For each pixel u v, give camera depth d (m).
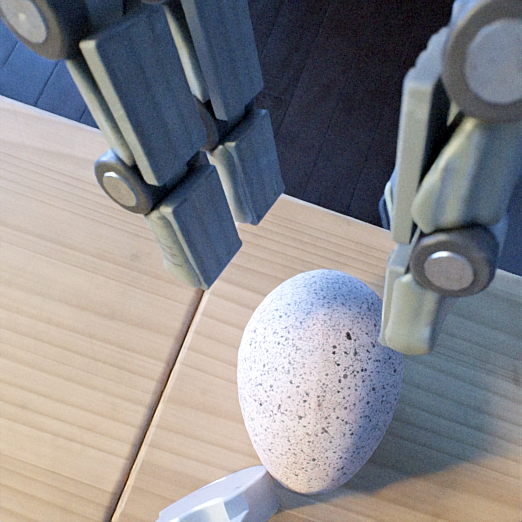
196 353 0.183
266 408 0.132
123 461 0.174
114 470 0.173
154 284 0.187
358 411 0.130
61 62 1.181
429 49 0.060
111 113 0.082
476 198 0.066
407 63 1.245
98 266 0.187
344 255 0.195
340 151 1.184
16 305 0.182
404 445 0.182
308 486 0.139
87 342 0.181
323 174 1.169
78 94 1.168
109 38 0.072
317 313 0.132
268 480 0.150
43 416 0.175
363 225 0.198
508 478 0.182
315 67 1.225
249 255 0.192
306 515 0.175
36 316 0.182
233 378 0.182
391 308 0.090
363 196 1.165
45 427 0.175
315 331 0.129
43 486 0.171
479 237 0.070
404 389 0.186
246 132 0.115
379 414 0.136
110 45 0.072
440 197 0.065
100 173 0.094
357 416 0.130
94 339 0.182
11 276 0.184
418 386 0.186
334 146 1.186
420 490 0.179
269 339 0.133
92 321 0.183
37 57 1.180
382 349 0.135
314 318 0.131
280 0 1.256
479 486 0.181
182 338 0.186
